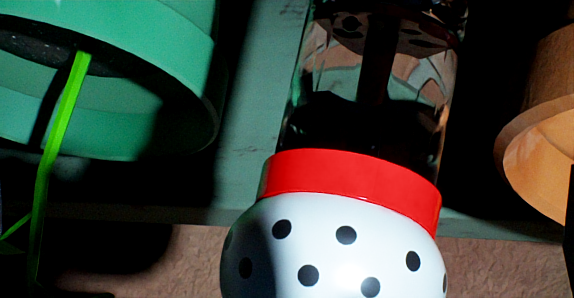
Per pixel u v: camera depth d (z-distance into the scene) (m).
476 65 0.612
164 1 0.489
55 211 0.688
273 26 0.661
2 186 0.688
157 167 0.657
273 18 0.662
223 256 0.373
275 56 0.654
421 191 0.371
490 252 0.657
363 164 0.366
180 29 0.485
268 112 0.644
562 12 0.435
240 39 0.665
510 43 0.609
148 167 0.659
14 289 0.754
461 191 0.593
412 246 0.361
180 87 0.546
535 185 0.470
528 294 0.643
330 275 0.353
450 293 0.658
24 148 0.691
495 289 0.650
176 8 0.492
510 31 0.612
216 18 0.520
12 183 0.686
